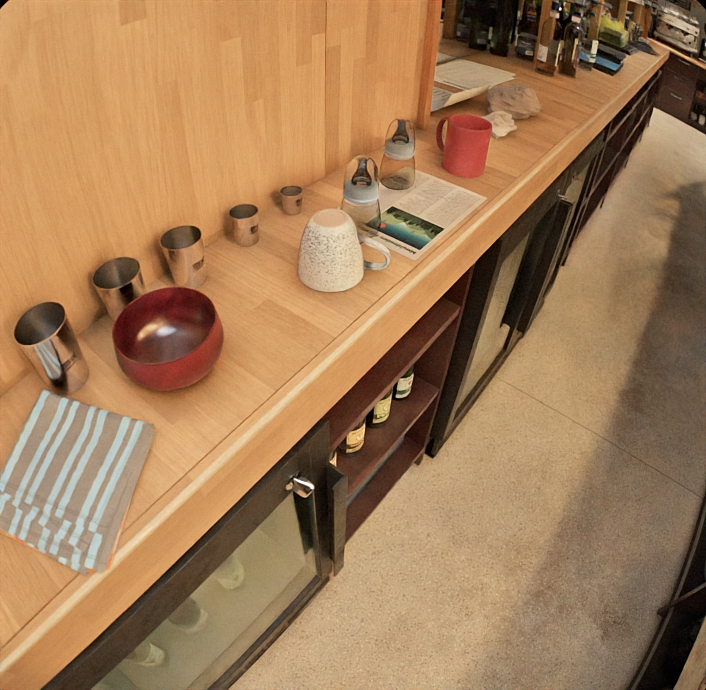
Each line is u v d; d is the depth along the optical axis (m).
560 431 1.631
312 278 0.620
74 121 0.418
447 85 1.236
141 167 0.527
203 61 0.509
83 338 0.564
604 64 1.699
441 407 1.348
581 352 1.886
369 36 0.717
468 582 1.282
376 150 0.914
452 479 1.505
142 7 0.395
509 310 1.530
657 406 1.709
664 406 1.709
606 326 1.995
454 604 1.238
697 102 4.507
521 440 1.605
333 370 0.573
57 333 0.447
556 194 1.140
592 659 1.093
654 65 2.268
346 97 0.763
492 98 1.082
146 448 0.462
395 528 1.392
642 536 1.353
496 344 1.654
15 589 0.347
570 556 1.325
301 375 0.540
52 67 0.357
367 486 1.358
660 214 2.738
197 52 0.494
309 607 1.225
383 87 0.828
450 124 0.802
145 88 0.468
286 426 0.543
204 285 0.633
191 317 0.554
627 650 1.094
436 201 0.792
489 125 0.816
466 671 1.104
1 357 0.475
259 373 0.539
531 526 1.397
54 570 0.370
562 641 1.145
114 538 0.398
